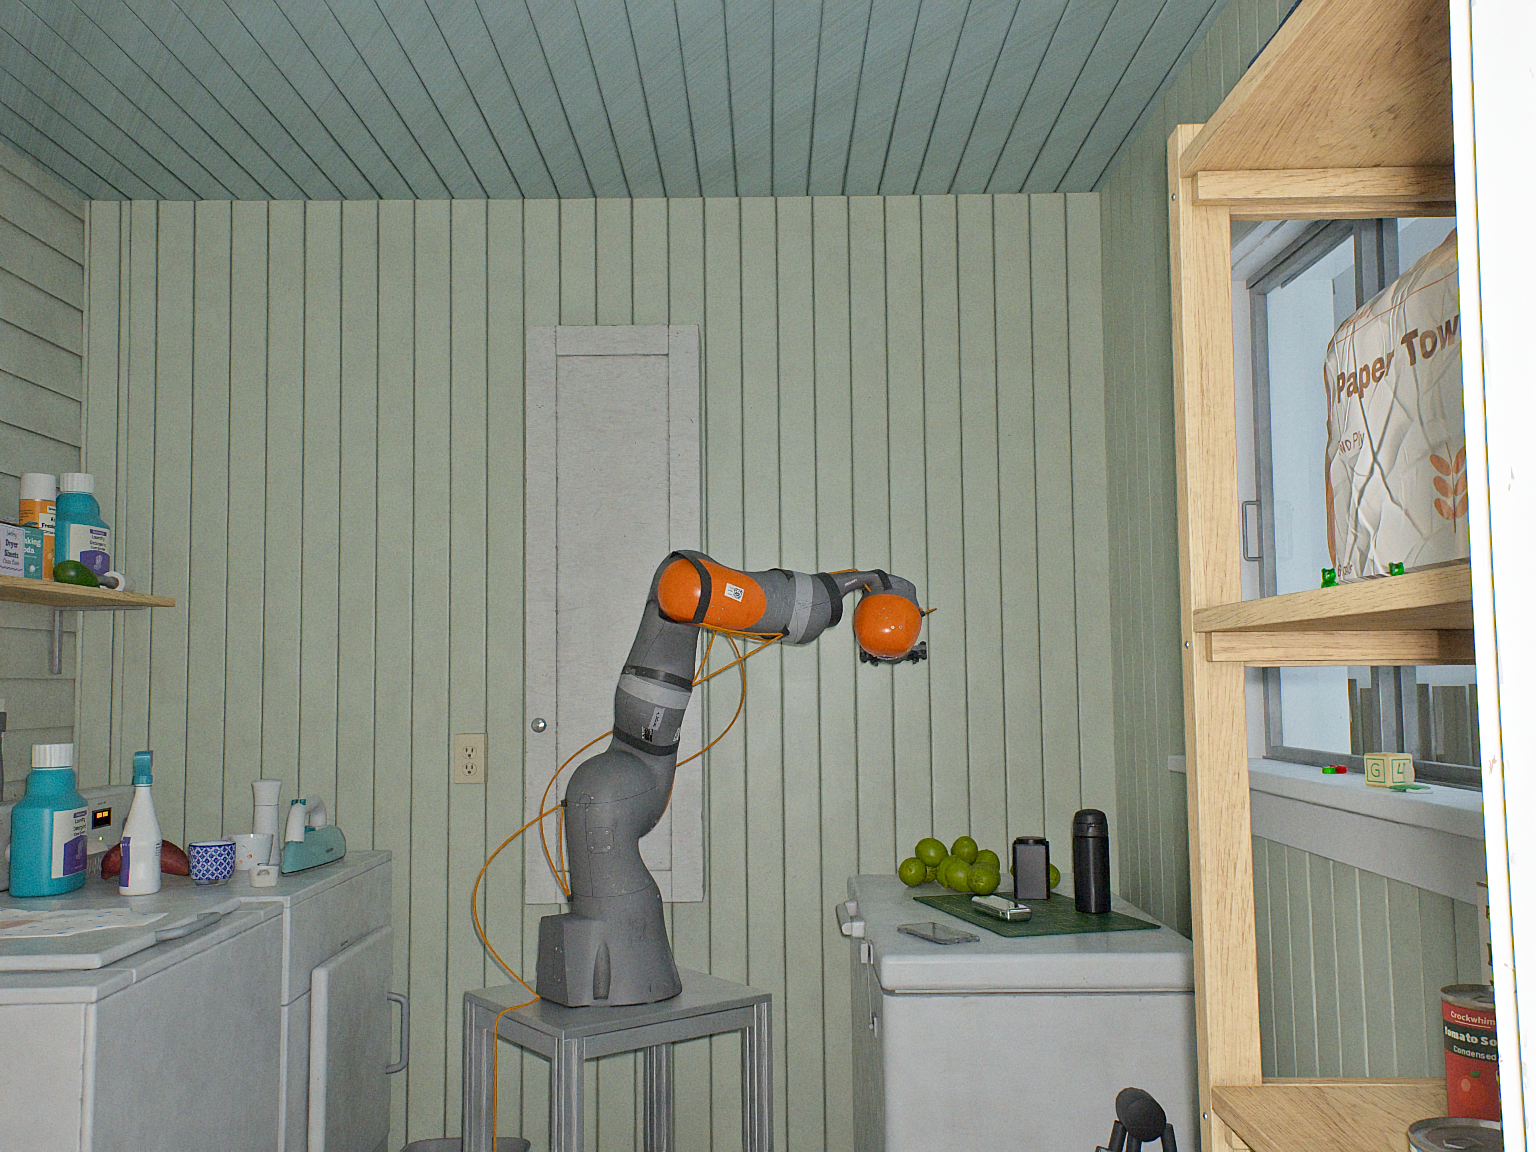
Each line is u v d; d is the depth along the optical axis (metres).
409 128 2.950
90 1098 1.781
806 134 2.998
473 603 3.308
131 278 3.363
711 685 3.295
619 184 3.285
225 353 3.351
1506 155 0.278
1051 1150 2.210
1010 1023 2.223
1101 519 3.323
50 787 2.618
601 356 3.207
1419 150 1.172
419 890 3.260
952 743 3.284
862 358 3.350
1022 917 2.506
